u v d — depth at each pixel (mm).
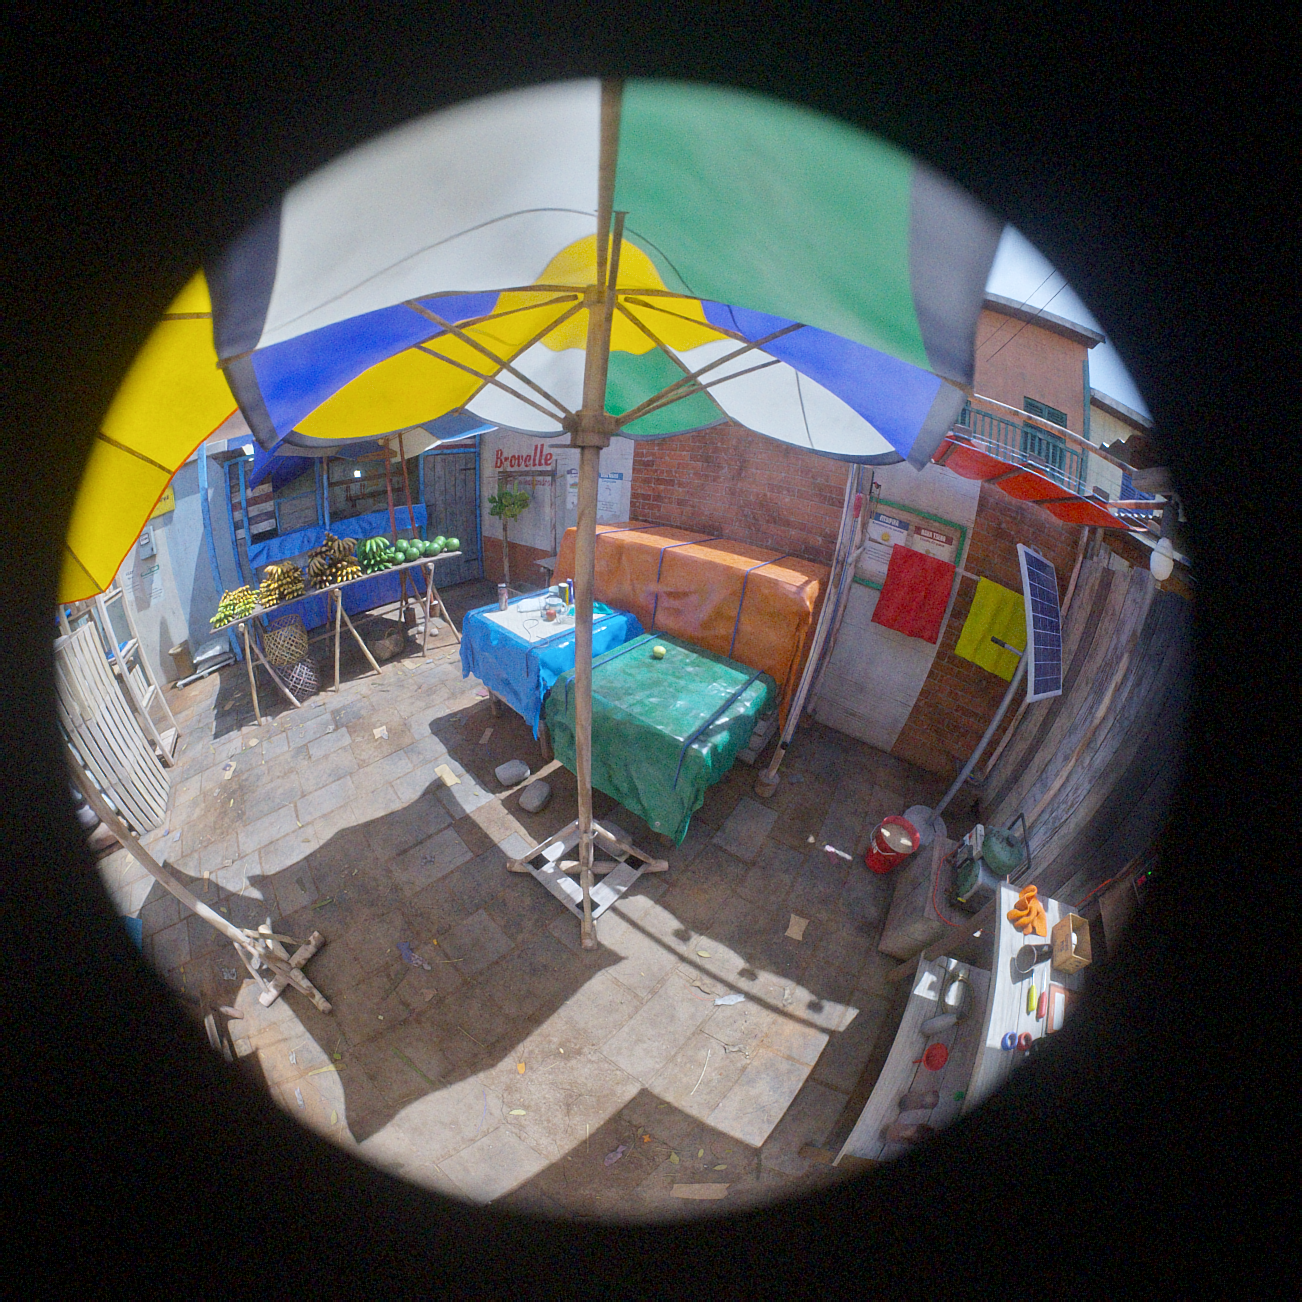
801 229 115
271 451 1939
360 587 3937
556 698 1734
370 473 4501
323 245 65
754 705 1607
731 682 1735
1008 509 1276
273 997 496
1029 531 1207
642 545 2241
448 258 209
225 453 1707
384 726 2283
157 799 851
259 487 2366
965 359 129
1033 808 919
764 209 117
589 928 1215
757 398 846
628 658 1882
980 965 694
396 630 3103
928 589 1722
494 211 163
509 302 476
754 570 1874
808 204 82
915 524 1763
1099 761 571
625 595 2414
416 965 962
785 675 1854
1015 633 1362
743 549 2387
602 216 212
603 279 454
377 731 2226
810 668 1650
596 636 2047
